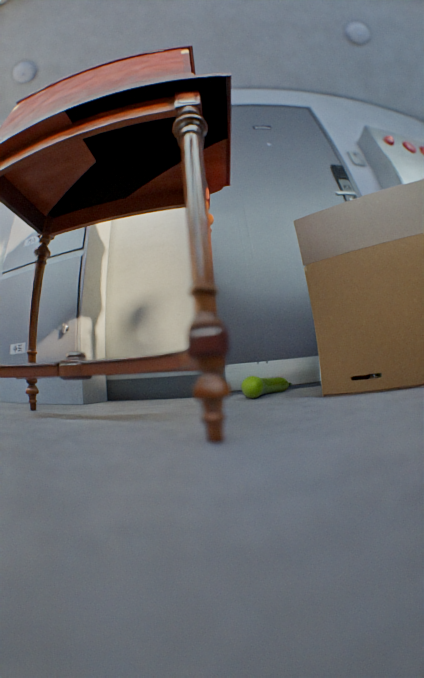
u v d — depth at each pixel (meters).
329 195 1.141
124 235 1.196
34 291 0.665
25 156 0.374
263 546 0.077
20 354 0.913
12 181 0.490
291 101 1.310
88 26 0.583
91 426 0.393
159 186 0.675
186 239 1.157
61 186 0.582
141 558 0.072
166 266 1.143
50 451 0.222
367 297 0.496
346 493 0.107
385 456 0.140
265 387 0.811
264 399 0.697
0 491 0.108
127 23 0.649
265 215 1.148
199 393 0.266
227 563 0.069
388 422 0.224
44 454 0.208
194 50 0.984
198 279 0.290
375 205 0.480
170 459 0.212
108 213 0.701
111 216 0.698
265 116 1.289
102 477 0.163
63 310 0.921
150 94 0.351
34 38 0.497
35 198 0.596
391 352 0.453
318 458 0.171
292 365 1.027
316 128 1.241
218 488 0.143
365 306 0.499
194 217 0.303
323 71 1.073
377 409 0.304
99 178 0.593
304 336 1.042
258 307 1.079
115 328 1.119
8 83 0.789
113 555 0.072
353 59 0.856
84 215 0.709
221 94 0.367
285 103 1.307
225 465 0.187
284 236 1.121
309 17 0.568
